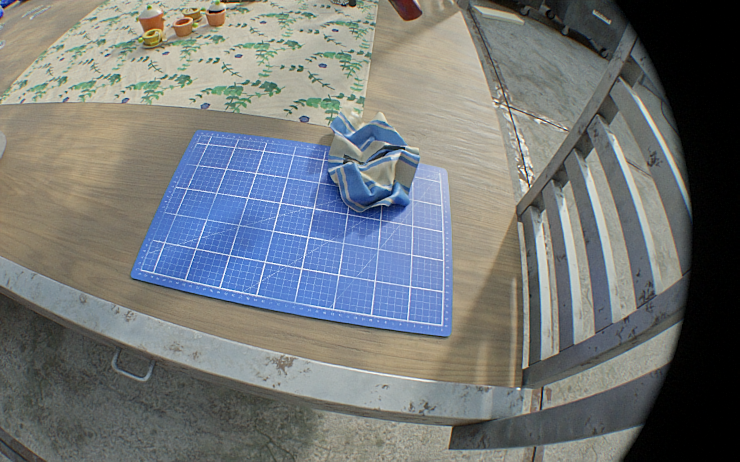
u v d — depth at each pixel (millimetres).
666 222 1206
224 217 543
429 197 566
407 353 442
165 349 430
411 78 746
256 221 539
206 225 535
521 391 392
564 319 363
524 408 831
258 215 545
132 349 447
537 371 388
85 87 745
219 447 812
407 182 560
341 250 516
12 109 733
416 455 793
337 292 484
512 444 296
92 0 1130
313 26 865
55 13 1119
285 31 846
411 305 473
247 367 422
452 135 651
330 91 705
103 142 637
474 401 392
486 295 481
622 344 234
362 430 839
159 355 426
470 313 468
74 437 783
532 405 833
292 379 415
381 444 816
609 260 302
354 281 492
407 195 564
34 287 465
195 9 880
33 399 825
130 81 741
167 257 507
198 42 823
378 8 960
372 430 838
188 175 585
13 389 830
